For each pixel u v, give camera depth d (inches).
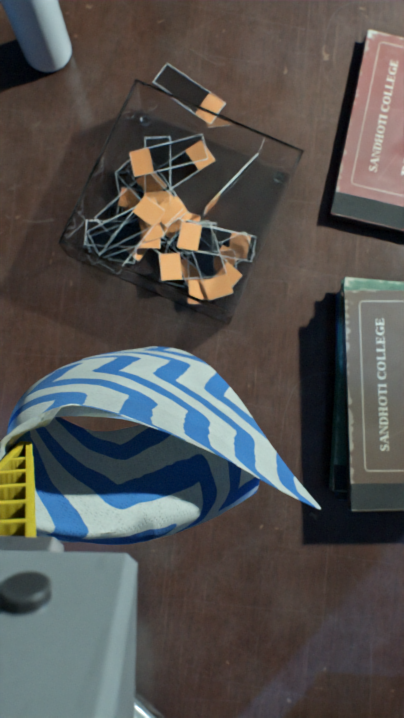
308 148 25.26
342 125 25.44
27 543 3.78
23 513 4.79
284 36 25.78
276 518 23.51
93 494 8.09
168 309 24.25
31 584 2.76
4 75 25.05
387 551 23.55
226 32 25.68
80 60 25.27
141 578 23.04
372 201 24.57
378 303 23.07
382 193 24.64
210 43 25.60
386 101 25.09
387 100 25.10
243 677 22.80
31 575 2.82
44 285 24.14
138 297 24.25
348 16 26.01
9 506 4.75
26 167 24.65
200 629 22.93
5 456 6.02
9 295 24.04
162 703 22.57
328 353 24.32
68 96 25.07
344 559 23.44
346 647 23.08
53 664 2.38
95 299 24.17
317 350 24.32
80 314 24.07
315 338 24.37
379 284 23.68
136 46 25.44
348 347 22.83
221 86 25.40
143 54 25.41
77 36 25.38
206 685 22.71
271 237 24.76
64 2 25.52
